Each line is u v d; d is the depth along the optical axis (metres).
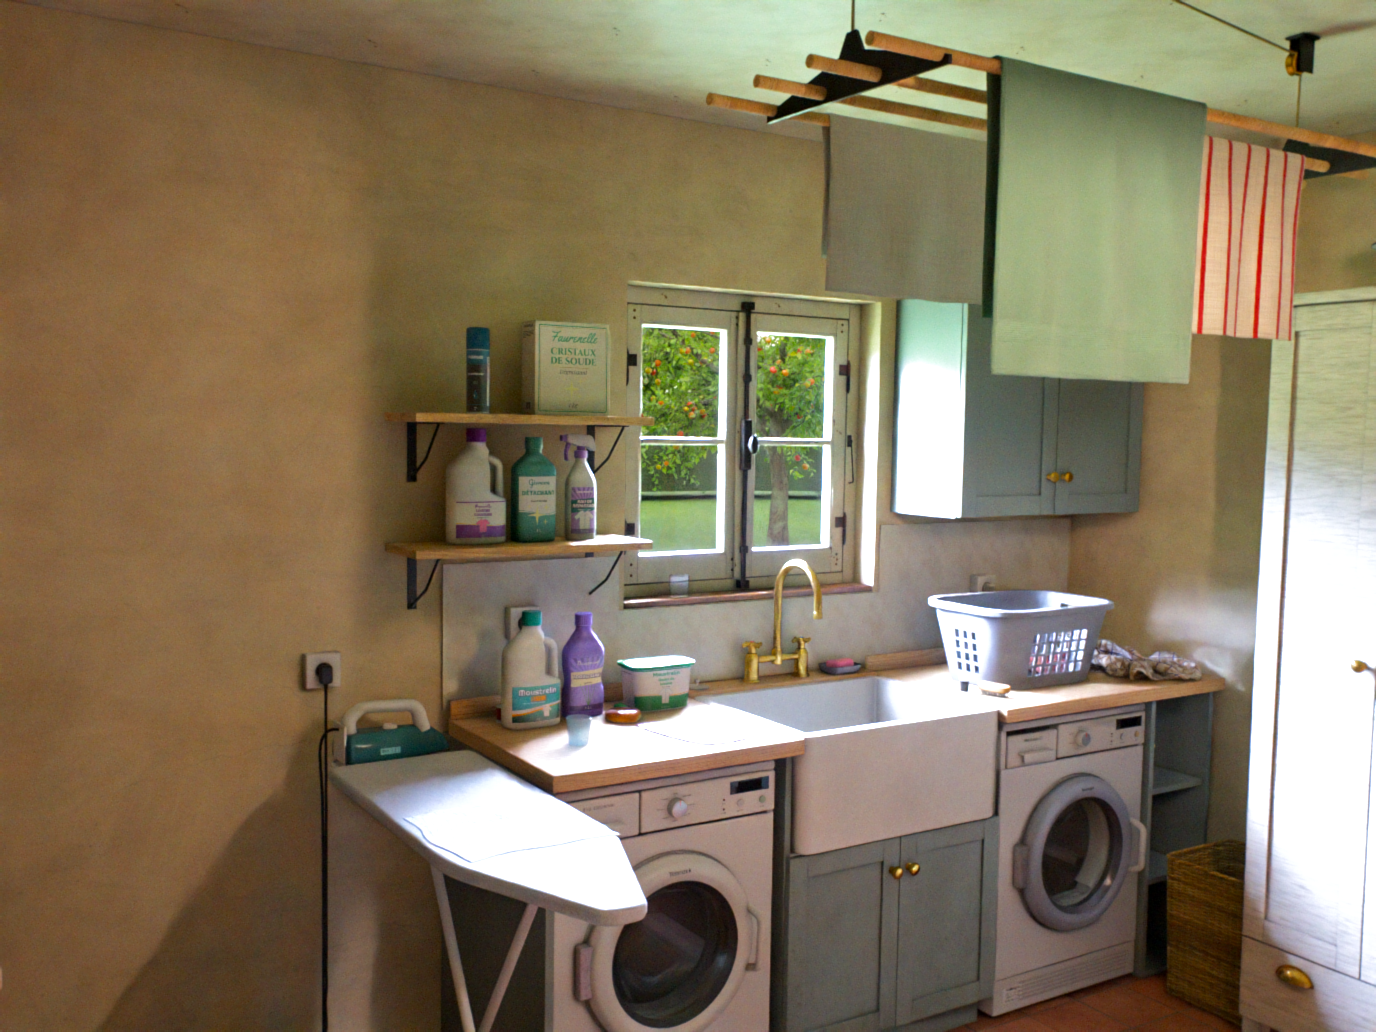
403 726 3.020
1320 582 3.228
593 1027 2.884
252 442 2.952
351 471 3.081
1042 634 4.063
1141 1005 3.720
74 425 2.751
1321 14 2.572
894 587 4.035
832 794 3.151
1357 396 3.135
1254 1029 3.438
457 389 3.210
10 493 2.697
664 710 3.352
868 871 3.269
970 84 3.112
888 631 4.036
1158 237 2.180
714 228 3.583
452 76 3.117
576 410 3.224
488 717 3.241
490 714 3.257
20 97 2.653
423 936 3.274
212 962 2.995
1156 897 4.170
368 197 3.053
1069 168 2.058
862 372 4.012
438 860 2.293
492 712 3.259
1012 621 3.626
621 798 2.873
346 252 3.035
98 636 2.809
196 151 2.841
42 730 2.764
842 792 3.168
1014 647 3.651
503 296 3.257
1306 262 3.714
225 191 2.879
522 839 2.388
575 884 2.163
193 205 2.846
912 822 3.305
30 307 2.690
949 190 2.489
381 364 3.100
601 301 3.409
